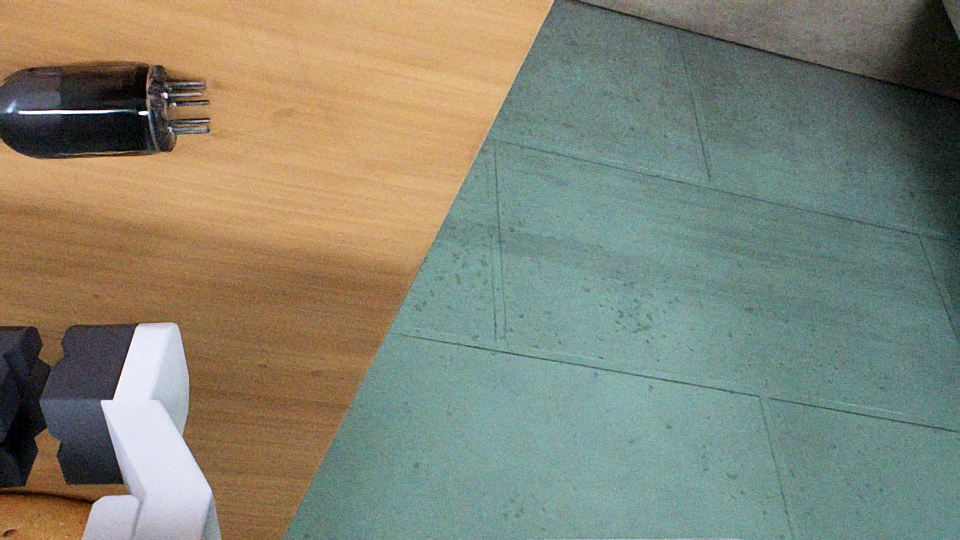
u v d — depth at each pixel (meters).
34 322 0.291
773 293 0.990
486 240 0.906
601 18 1.154
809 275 1.022
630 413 0.850
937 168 1.200
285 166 0.251
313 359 0.311
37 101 0.214
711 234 1.009
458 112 0.240
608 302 0.913
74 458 0.161
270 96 0.234
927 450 0.938
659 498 0.812
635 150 1.044
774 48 1.222
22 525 0.347
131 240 0.268
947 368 1.010
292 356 0.309
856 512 0.870
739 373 0.916
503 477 0.775
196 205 0.259
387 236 0.271
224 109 0.237
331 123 0.241
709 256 0.990
